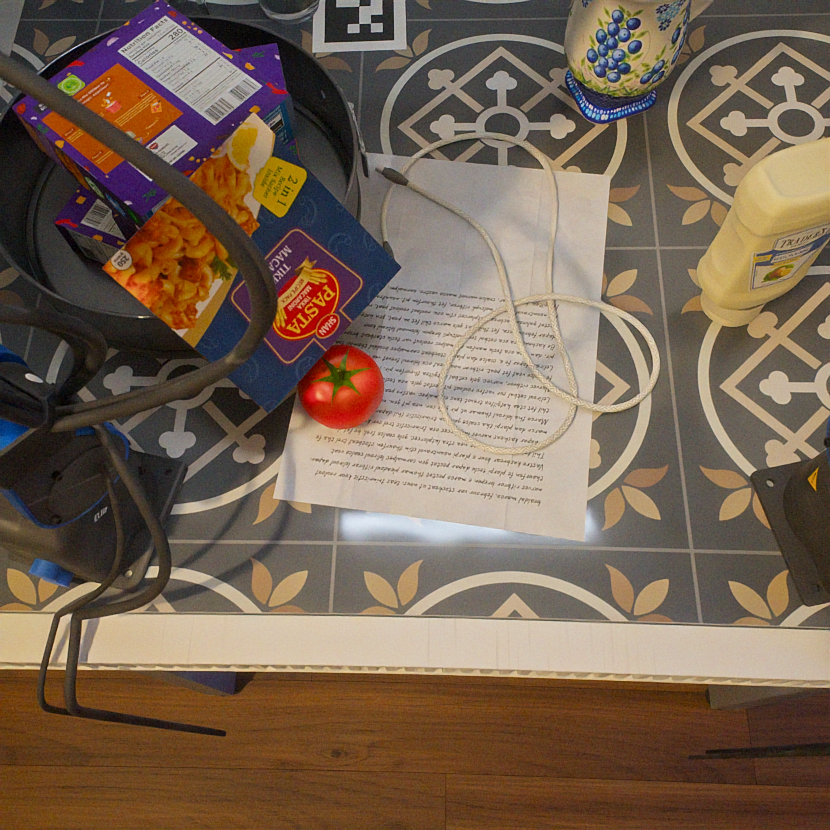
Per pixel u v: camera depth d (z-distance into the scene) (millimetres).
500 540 540
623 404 569
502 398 580
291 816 1277
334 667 537
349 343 601
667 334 596
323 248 518
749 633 517
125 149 247
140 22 573
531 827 1261
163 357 597
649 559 533
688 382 580
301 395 547
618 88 625
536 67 696
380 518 549
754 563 530
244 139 495
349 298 527
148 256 487
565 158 659
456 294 614
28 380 438
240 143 495
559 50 703
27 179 647
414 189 645
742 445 561
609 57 604
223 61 557
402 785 1288
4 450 366
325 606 527
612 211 638
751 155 654
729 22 708
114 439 425
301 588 532
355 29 719
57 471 411
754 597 522
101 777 1307
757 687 1114
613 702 1325
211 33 653
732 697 1206
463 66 700
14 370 441
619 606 522
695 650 514
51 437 380
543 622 522
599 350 592
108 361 601
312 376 542
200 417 582
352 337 603
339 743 1314
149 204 514
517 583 529
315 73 631
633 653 514
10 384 406
